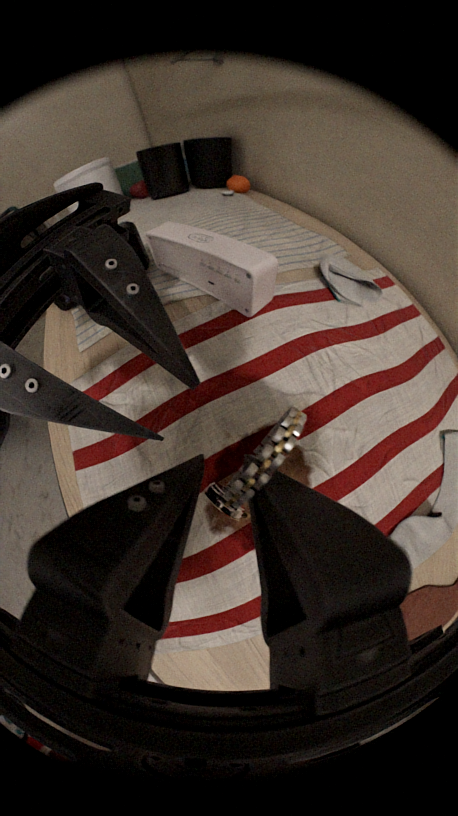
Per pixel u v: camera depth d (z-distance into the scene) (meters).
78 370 0.214
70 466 0.184
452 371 0.143
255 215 0.269
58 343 0.236
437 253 0.096
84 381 0.206
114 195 0.062
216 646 0.118
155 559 0.060
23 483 0.305
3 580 0.253
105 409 0.066
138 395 0.192
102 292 0.064
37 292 0.073
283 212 0.269
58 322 0.250
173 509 0.056
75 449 0.186
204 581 0.140
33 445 0.322
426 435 0.137
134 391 0.193
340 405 0.162
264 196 0.306
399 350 0.165
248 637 0.117
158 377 0.193
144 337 0.077
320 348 0.179
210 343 0.195
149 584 0.053
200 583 0.140
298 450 0.158
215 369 0.187
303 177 0.194
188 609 0.134
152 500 0.052
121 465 0.176
